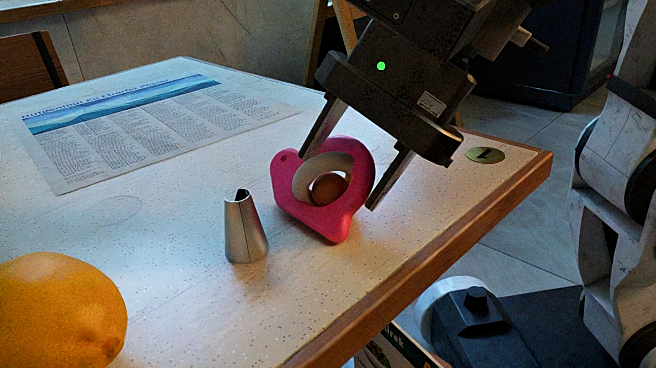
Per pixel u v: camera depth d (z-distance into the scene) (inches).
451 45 9.08
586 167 28.74
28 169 20.91
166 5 54.25
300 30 69.49
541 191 71.52
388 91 13.35
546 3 11.90
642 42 25.69
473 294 40.07
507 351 37.60
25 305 9.44
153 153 21.40
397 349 16.73
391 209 16.25
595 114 94.71
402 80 13.16
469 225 15.27
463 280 44.50
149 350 11.58
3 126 25.82
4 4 45.45
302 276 13.57
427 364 15.30
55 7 45.28
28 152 22.54
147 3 52.66
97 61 50.78
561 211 66.69
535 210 67.32
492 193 16.73
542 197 70.09
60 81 40.35
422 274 13.84
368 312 12.28
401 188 17.41
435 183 17.56
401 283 13.13
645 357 31.26
